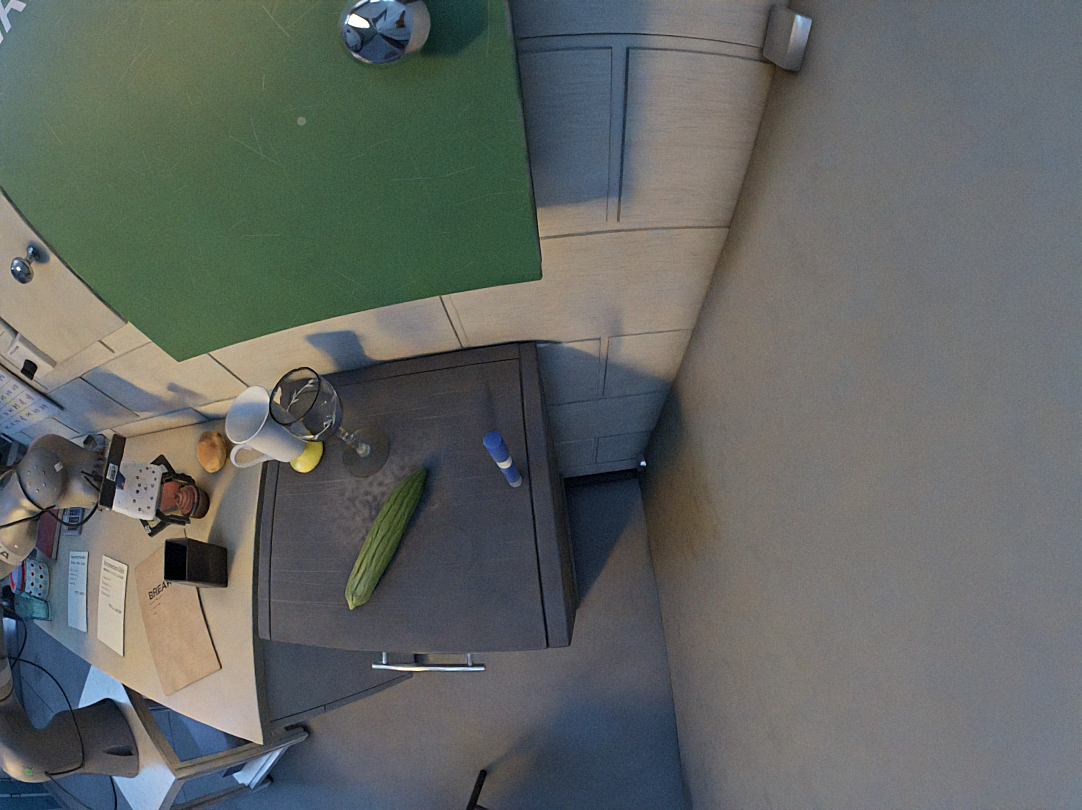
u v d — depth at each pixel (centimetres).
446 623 39.5
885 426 21.1
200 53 7.5
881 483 21.7
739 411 45.1
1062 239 6.2
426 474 47.4
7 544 18.9
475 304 47.9
